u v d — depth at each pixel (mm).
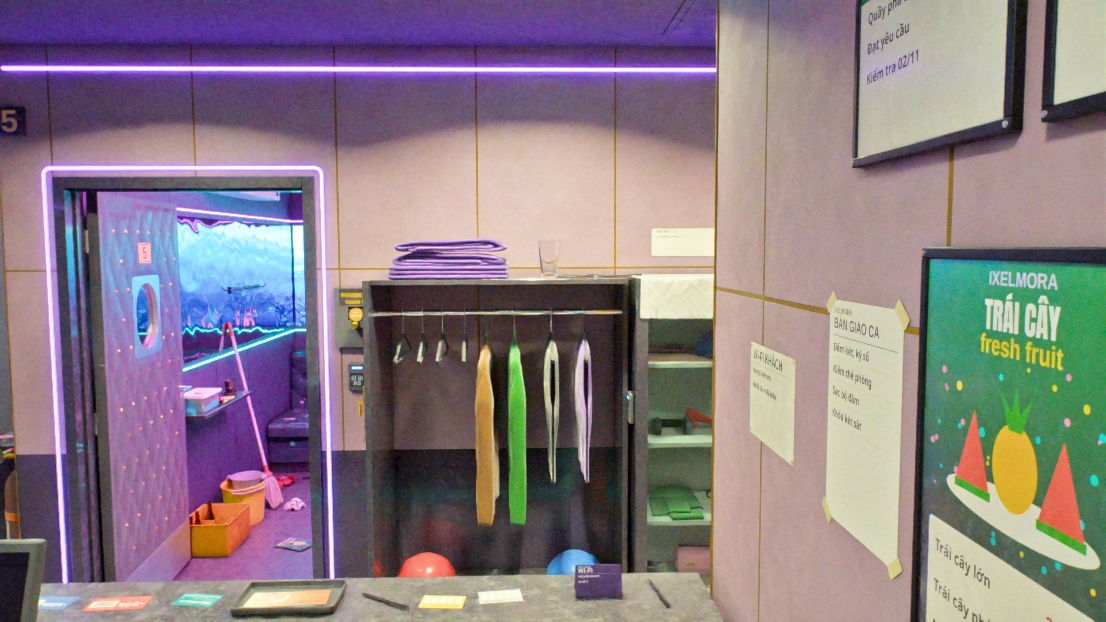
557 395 3049
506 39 3232
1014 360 657
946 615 767
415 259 3060
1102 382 557
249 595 1666
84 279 3462
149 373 4018
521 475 2973
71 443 3394
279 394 6651
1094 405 565
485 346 3085
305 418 6490
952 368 753
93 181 3312
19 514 3422
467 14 2882
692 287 3009
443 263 3000
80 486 3420
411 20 2955
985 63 696
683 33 3119
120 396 3663
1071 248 584
